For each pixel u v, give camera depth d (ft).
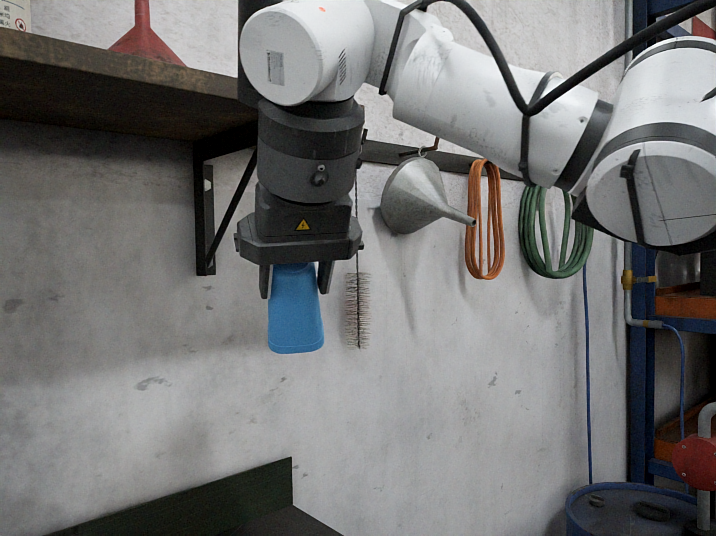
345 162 1.481
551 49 4.709
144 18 2.003
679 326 5.472
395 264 3.491
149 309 2.454
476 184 3.766
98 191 2.302
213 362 2.667
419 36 1.322
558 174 1.211
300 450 3.024
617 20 5.551
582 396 5.209
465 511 4.029
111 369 2.351
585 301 4.918
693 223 1.037
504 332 4.320
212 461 2.673
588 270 5.240
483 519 4.181
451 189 3.849
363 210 3.300
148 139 2.437
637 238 1.094
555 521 4.913
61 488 2.230
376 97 3.353
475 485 4.105
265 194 1.606
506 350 4.343
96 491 2.320
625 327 5.823
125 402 2.393
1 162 2.071
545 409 4.760
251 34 1.211
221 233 2.415
